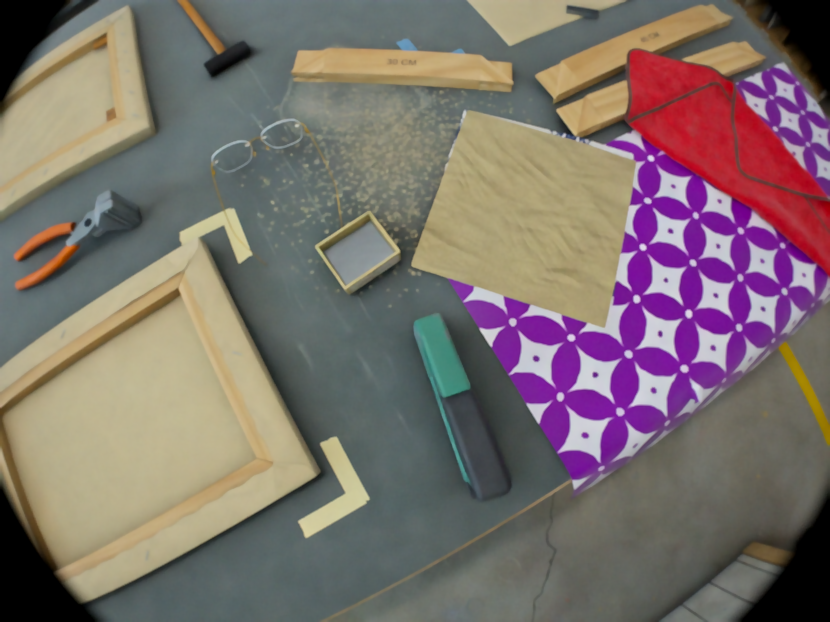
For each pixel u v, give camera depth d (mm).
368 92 522
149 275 438
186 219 477
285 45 549
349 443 406
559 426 406
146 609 359
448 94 519
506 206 470
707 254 454
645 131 486
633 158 490
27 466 396
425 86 523
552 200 472
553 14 558
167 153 504
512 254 454
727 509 1171
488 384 420
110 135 493
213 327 421
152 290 434
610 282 444
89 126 518
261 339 436
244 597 366
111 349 433
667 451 1229
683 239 459
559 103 514
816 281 441
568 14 558
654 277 447
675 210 470
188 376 425
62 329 422
